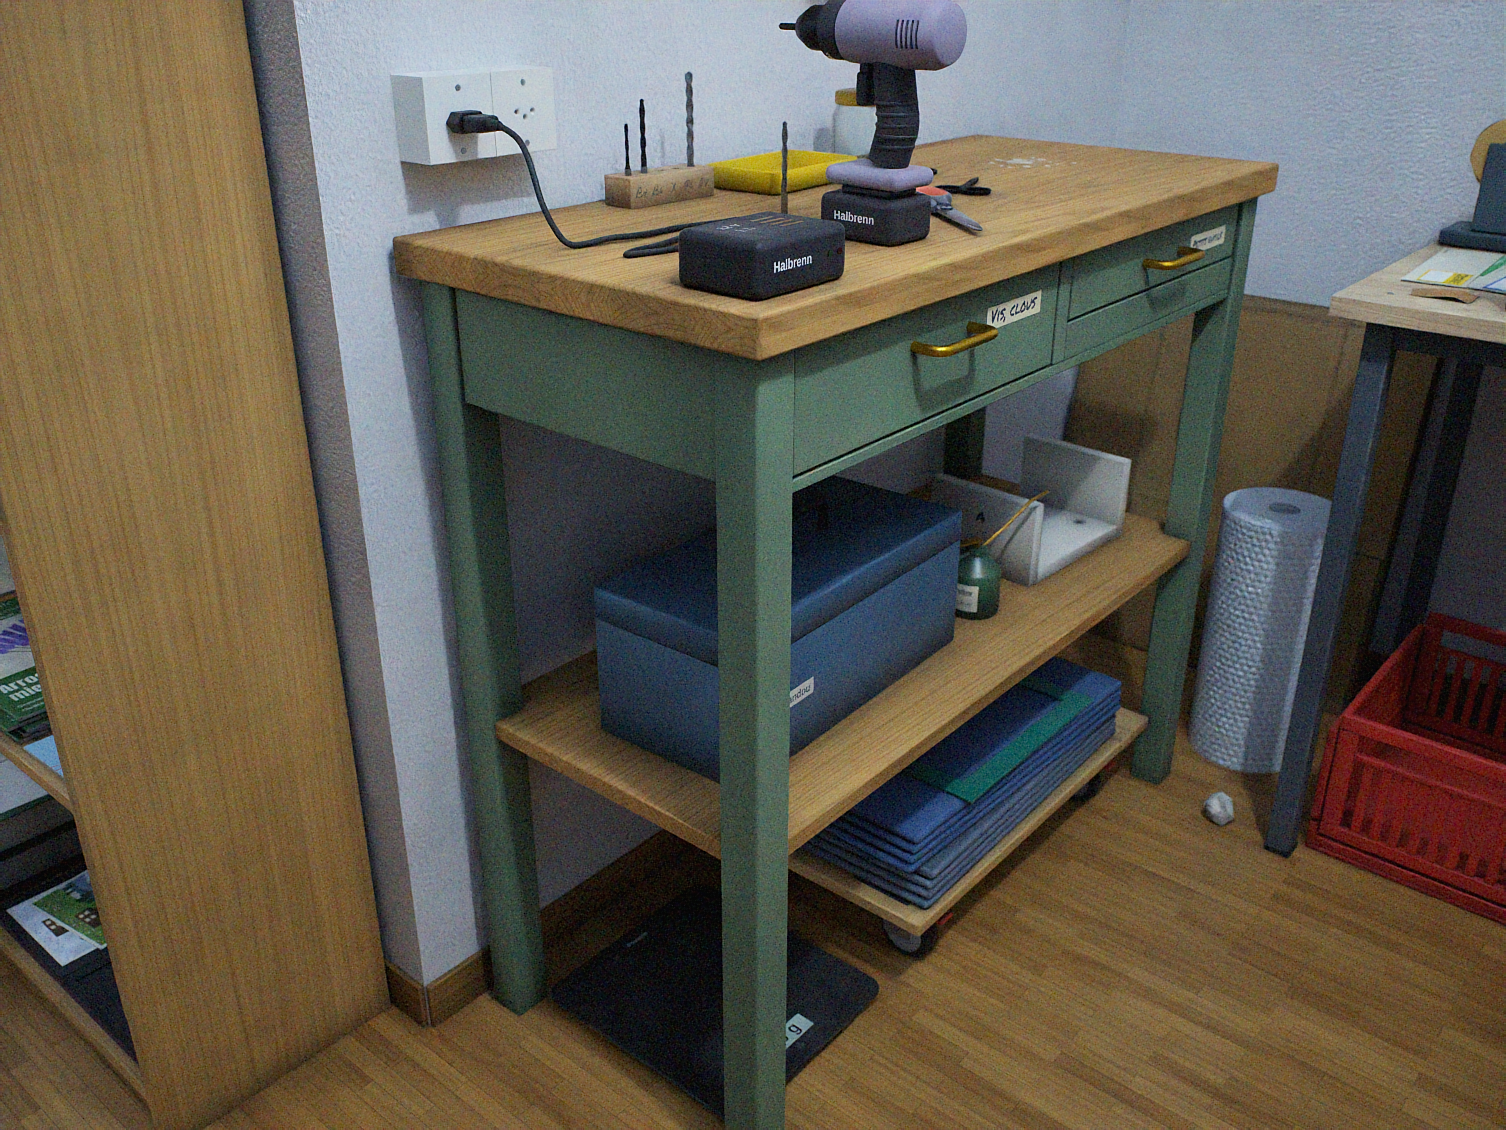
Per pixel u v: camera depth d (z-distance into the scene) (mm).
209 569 1226
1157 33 2152
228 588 1247
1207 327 1704
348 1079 1458
